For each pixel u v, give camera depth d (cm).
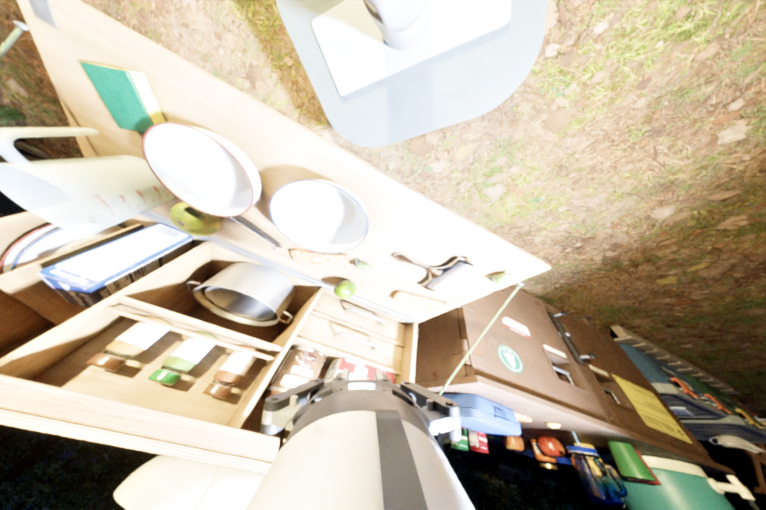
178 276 47.4
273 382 41.5
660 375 121.5
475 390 58.0
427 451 7.8
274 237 45.8
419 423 10.1
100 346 36.4
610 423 70.3
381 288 52.8
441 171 89.9
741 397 187.5
